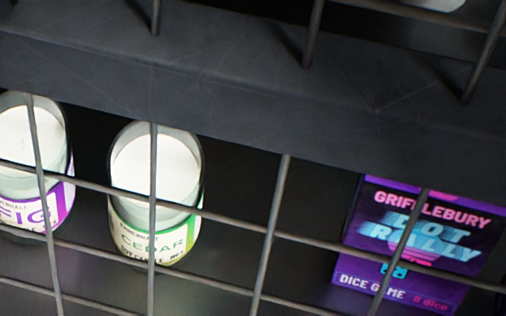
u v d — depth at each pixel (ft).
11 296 2.342
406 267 1.232
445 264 2.090
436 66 0.972
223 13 1.014
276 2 2.642
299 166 2.436
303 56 0.969
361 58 0.981
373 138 0.987
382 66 0.975
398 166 1.010
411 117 0.951
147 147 2.229
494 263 2.299
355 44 0.988
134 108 1.067
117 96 1.059
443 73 0.968
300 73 0.978
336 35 0.994
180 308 2.303
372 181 1.943
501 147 0.940
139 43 1.005
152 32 1.007
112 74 1.031
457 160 0.975
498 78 0.961
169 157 2.215
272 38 0.997
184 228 2.191
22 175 2.220
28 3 1.035
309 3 2.634
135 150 2.228
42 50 1.034
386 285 1.262
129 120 2.521
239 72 0.983
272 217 1.213
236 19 1.010
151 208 1.281
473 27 0.884
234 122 1.034
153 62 0.998
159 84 1.021
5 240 2.404
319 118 0.987
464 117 0.946
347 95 0.964
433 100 0.956
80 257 2.373
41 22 1.024
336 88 0.968
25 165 1.323
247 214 2.391
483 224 1.936
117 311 1.595
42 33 1.019
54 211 2.295
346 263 2.212
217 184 2.430
